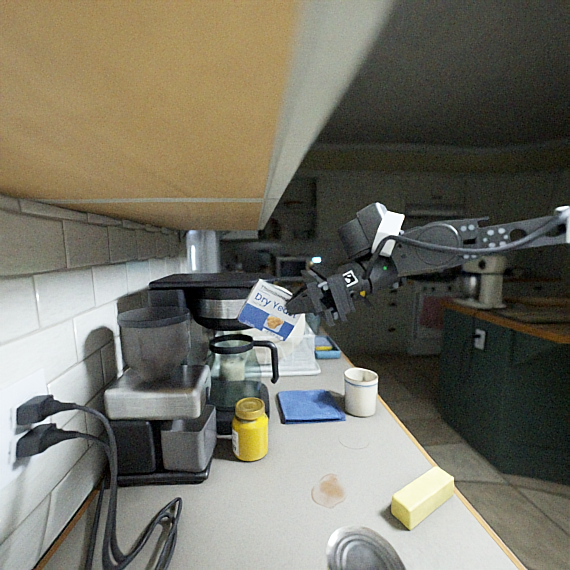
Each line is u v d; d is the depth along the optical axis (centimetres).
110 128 16.2
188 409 51.9
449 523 47.2
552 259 380.0
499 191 378.2
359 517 47.3
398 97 259.8
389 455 61.4
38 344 40.6
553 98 300.5
